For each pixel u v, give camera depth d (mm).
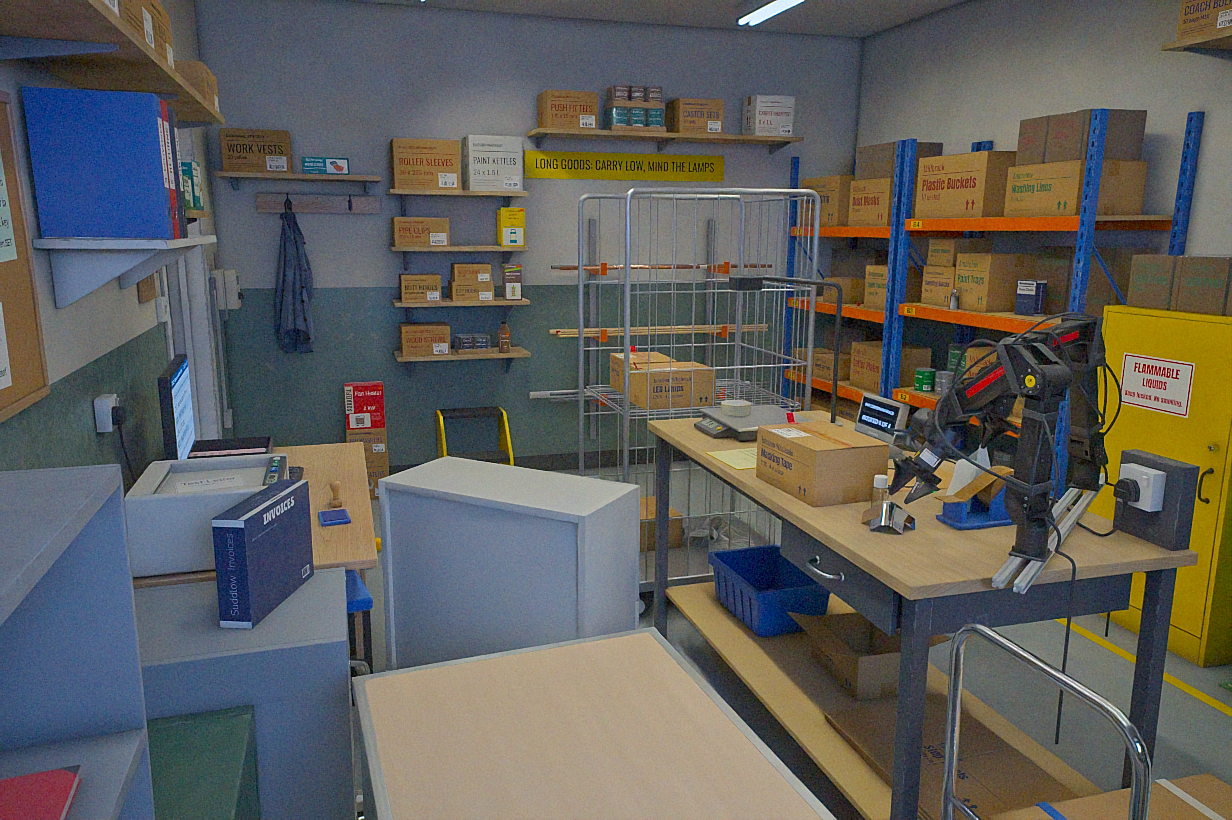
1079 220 3614
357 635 3206
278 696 1834
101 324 2495
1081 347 2267
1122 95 3994
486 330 5511
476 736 1451
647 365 3673
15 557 854
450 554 2792
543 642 2679
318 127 5023
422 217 5274
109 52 1915
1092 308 3926
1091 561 1926
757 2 4761
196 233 4345
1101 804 1847
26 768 1156
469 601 2788
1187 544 1999
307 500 2145
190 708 1788
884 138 5681
